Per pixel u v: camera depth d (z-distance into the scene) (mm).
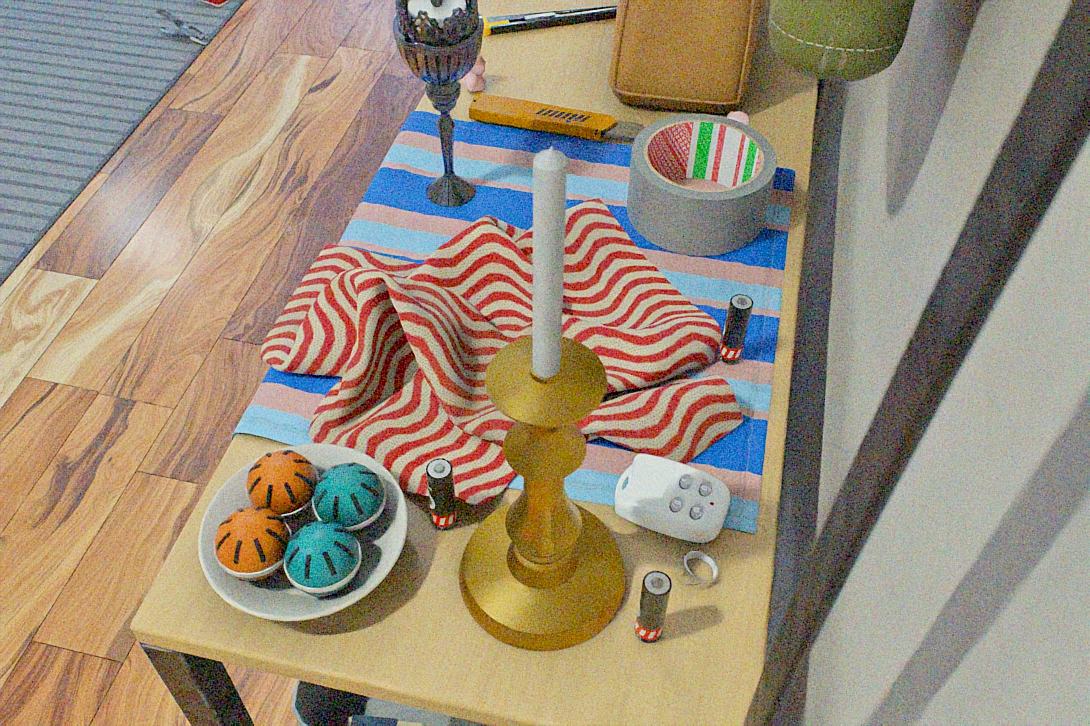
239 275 2006
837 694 463
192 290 1977
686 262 695
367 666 499
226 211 2138
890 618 389
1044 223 291
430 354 588
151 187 2192
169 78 2473
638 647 505
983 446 310
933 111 487
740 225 685
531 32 899
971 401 332
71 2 2719
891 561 404
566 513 478
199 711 584
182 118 2365
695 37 762
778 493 568
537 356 398
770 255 700
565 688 491
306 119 2363
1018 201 158
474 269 663
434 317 600
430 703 492
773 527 553
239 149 2284
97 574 1555
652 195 679
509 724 488
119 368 1839
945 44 487
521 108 797
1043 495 254
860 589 454
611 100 828
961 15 462
